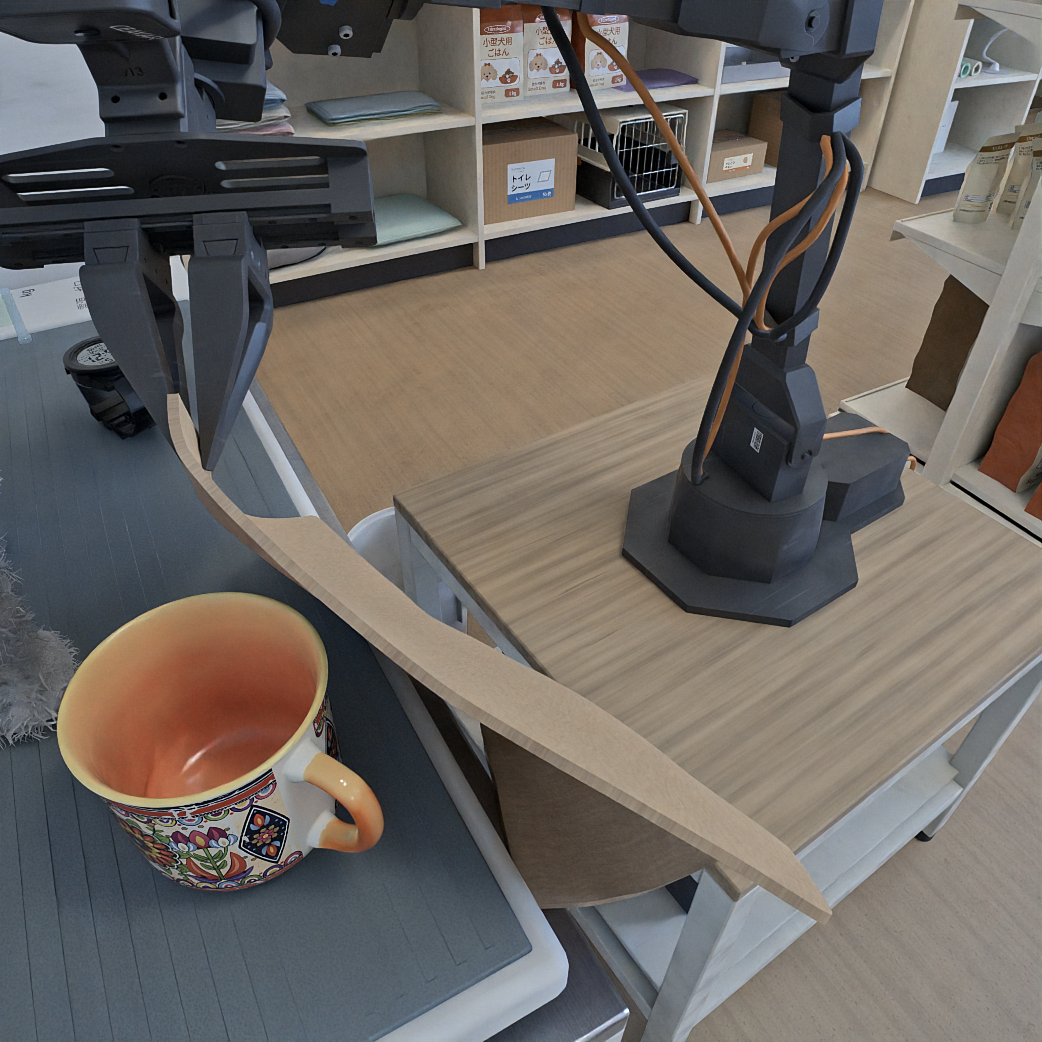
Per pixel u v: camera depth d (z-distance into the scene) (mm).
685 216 2559
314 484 575
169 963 279
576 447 828
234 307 278
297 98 2074
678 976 600
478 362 1841
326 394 1729
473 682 284
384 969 279
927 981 824
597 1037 307
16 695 335
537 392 1740
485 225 2250
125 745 299
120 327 275
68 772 338
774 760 542
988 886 903
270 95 1753
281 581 430
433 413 1672
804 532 644
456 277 2211
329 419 1653
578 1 362
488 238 2212
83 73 693
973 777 842
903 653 616
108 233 277
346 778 259
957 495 1311
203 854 265
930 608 653
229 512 256
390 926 292
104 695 285
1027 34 1003
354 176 289
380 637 250
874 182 2870
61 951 281
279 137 274
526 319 2013
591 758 261
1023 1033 782
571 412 1679
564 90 2228
